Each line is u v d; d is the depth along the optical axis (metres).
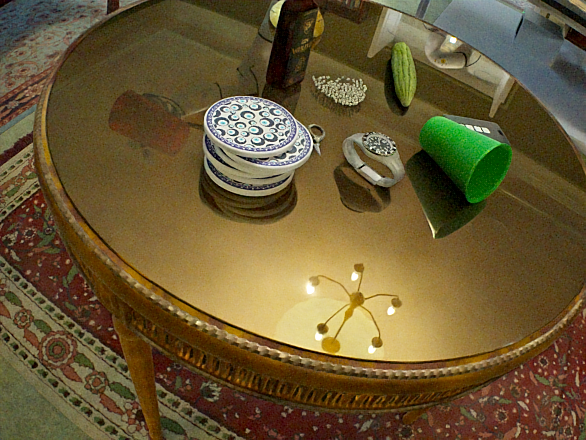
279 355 0.368
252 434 0.945
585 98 2.155
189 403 0.962
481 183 0.570
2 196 1.208
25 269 1.075
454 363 0.397
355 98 0.637
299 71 0.622
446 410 1.071
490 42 2.274
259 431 0.953
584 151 1.781
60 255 1.133
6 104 1.484
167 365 1.010
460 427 1.044
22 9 2.039
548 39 2.224
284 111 0.507
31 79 1.612
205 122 0.467
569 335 1.314
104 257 0.392
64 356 0.955
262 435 0.948
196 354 0.431
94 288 0.478
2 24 1.904
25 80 1.602
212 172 0.481
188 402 0.963
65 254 1.139
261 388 0.436
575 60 2.610
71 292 1.071
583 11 1.577
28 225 1.167
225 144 0.449
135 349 0.538
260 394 0.442
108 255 0.397
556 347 1.269
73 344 0.982
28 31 1.872
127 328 0.464
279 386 0.424
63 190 0.433
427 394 0.450
